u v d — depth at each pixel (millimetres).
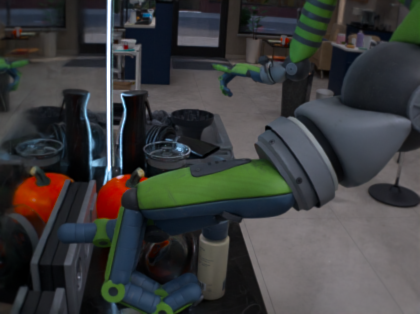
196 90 5992
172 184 305
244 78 6920
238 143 4153
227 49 8525
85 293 681
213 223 337
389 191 3245
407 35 319
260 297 700
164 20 5890
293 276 2309
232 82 6593
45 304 436
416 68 287
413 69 286
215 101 5512
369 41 4959
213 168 309
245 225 2778
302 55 1242
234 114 5031
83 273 580
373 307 2088
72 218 599
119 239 312
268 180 293
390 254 2534
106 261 765
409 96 285
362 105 304
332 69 5396
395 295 2177
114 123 3838
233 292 709
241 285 726
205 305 676
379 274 2346
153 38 5960
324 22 1196
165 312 317
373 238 2698
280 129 300
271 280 2270
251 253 2493
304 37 1221
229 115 4982
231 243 844
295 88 4810
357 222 2879
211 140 1458
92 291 687
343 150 288
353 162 290
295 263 2420
